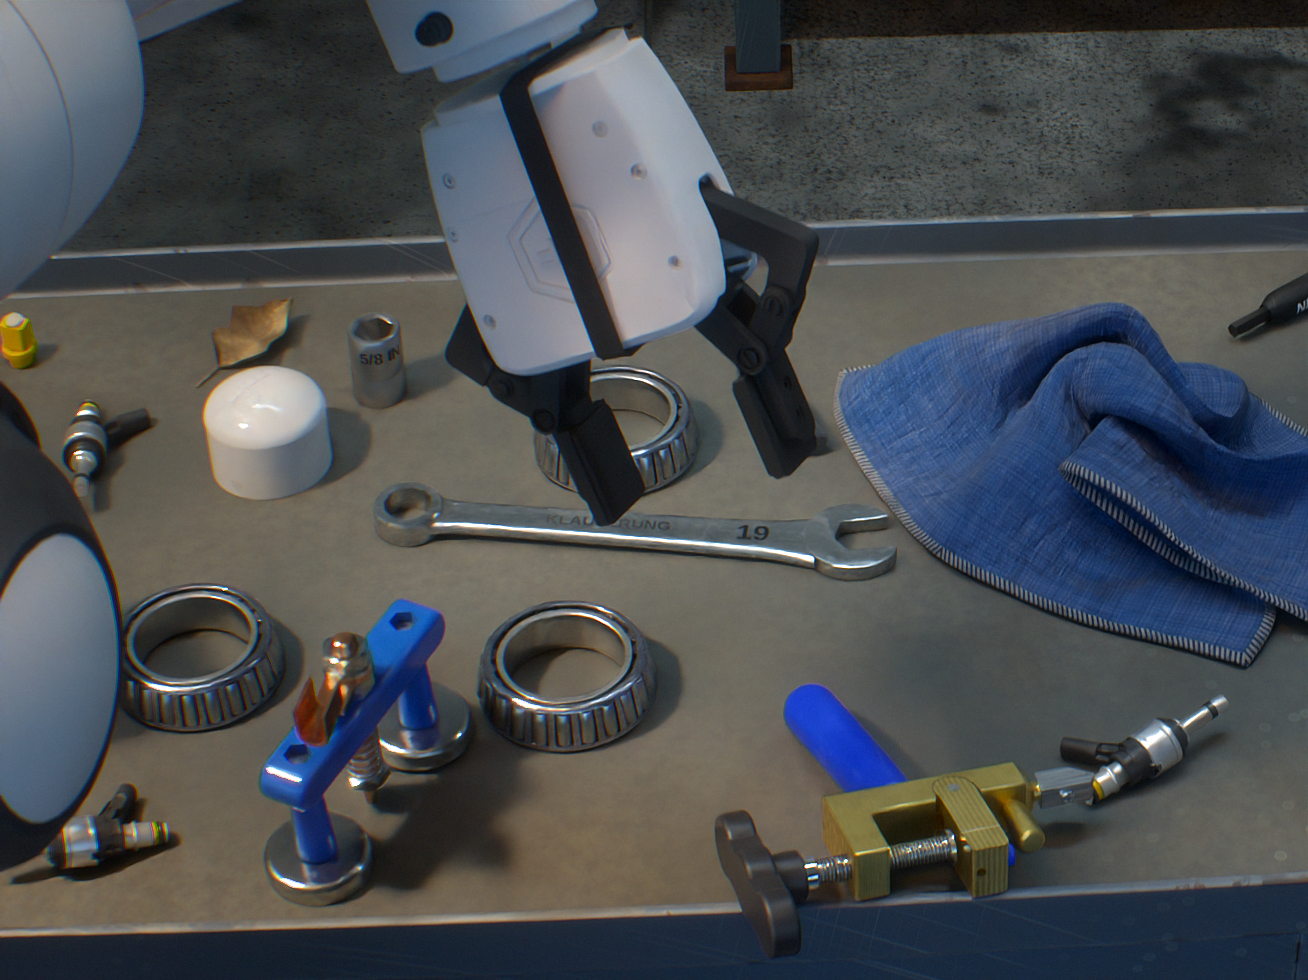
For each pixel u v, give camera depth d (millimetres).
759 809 1297
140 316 1524
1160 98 3262
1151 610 1397
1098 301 1573
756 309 1150
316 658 1348
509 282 1151
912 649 1375
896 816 1251
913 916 1239
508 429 1473
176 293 1539
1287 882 1254
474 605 1380
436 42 1094
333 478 1439
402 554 1402
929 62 3291
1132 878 1279
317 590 1381
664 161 1125
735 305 1171
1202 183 3149
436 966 1225
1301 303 1564
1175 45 3341
